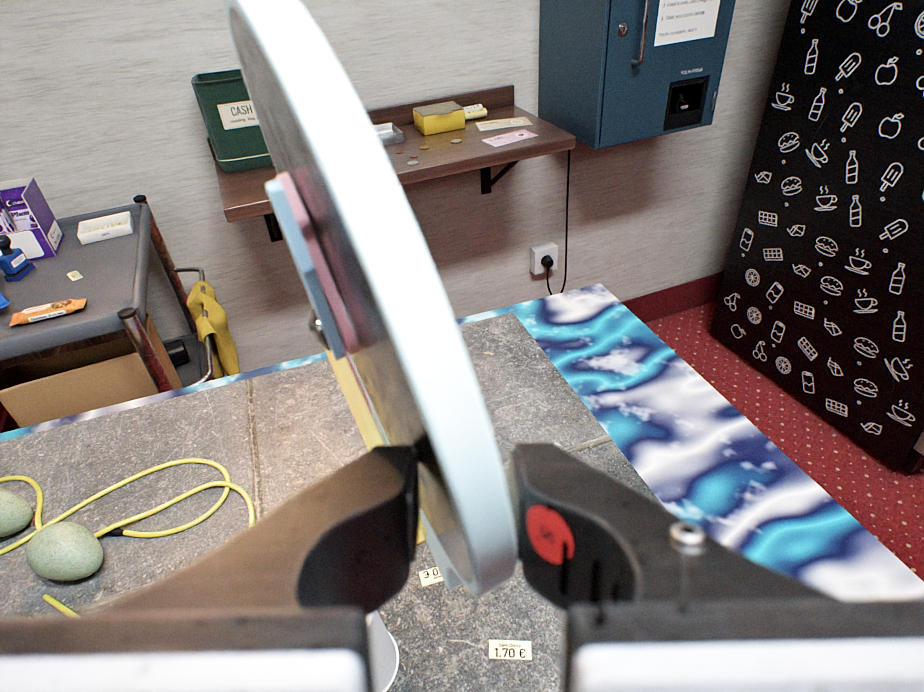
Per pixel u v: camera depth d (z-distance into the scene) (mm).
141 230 1178
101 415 854
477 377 865
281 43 88
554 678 525
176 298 1548
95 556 624
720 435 744
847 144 1490
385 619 579
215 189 1433
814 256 1673
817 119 1546
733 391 1965
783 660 54
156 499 720
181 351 1418
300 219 135
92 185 1328
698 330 2246
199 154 1376
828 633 57
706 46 1390
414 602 591
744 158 2036
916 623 58
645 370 854
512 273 1930
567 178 1726
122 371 1041
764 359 1966
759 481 683
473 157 1281
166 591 79
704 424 761
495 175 1704
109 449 796
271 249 1572
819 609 60
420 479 144
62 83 1205
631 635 57
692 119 1494
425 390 84
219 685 53
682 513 656
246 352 1717
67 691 52
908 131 1347
